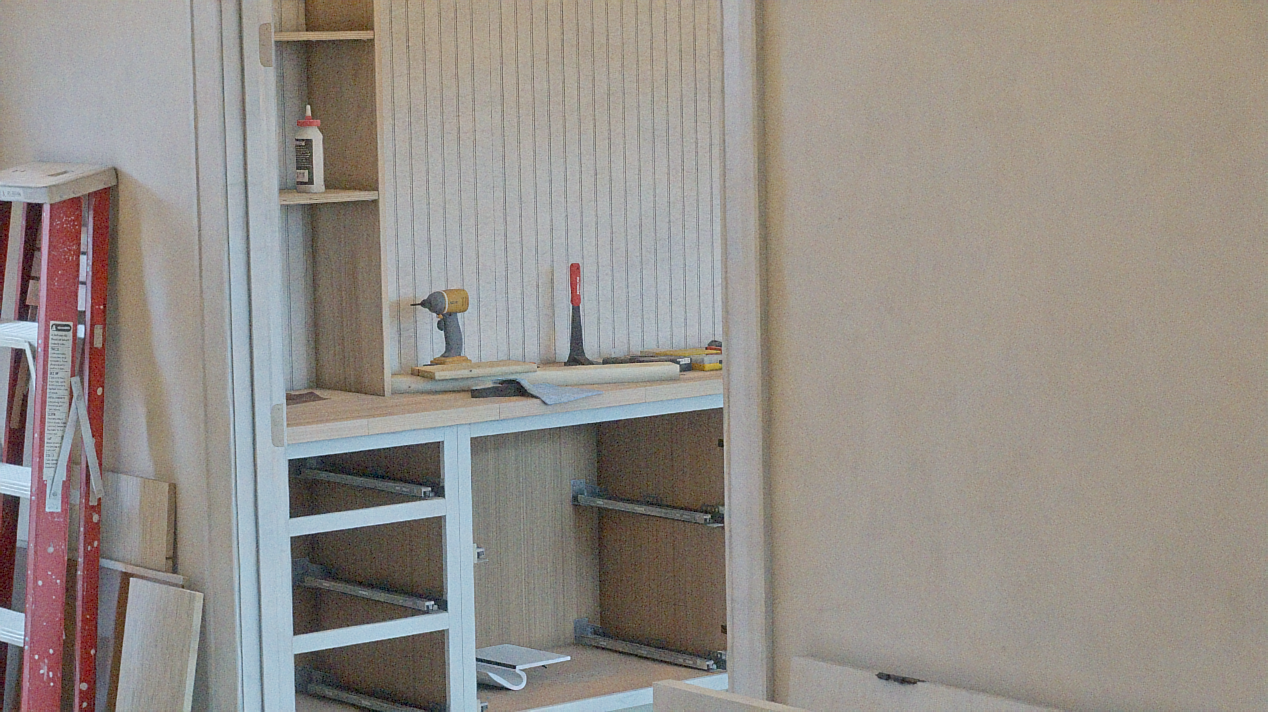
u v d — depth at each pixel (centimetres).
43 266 685.5
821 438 529.1
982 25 493.8
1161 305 470.7
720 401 831.4
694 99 898.7
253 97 662.1
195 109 664.7
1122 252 475.6
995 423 498.4
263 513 670.4
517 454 866.9
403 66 836.4
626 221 886.3
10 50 725.6
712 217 905.5
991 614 502.4
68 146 709.3
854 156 517.8
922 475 511.7
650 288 893.0
